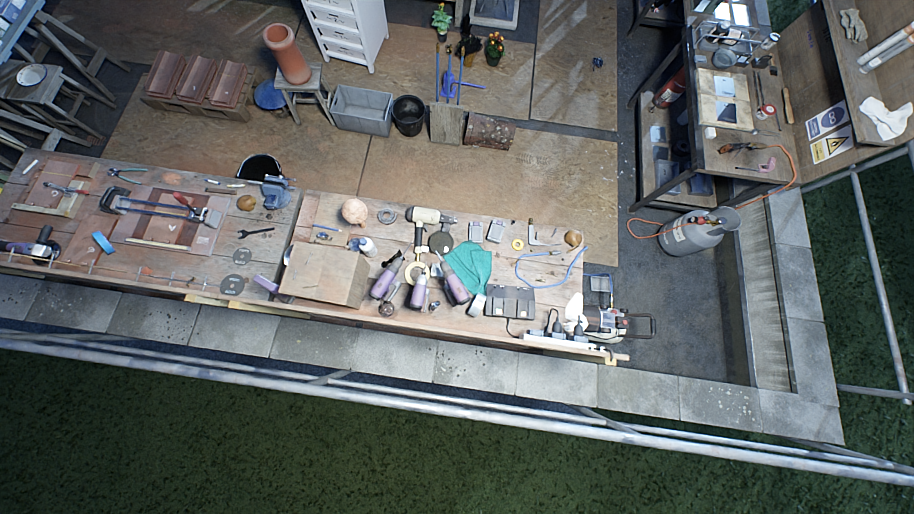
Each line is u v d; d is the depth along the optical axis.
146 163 2.728
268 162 2.551
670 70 3.223
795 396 1.932
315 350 1.905
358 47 2.824
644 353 2.454
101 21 3.122
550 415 1.586
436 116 2.540
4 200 1.728
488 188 2.779
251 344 1.901
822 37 2.004
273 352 1.894
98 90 2.919
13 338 1.478
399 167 2.803
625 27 3.359
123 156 2.738
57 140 2.503
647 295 2.579
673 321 2.529
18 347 1.331
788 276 2.141
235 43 3.108
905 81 1.589
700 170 2.017
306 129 2.875
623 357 1.214
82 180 1.744
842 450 1.778
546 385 1.898
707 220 2.249
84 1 3.183
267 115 2.899
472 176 2.806
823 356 2.003
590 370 1.930
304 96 2.970
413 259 1.720
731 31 2.200
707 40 2.277
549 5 3.393
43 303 1.923
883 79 1.675
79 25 3.100
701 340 2.496
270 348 1.903
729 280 2.529
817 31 2.039
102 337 1.874
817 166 1.924
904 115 1.571
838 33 1.766
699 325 2.528
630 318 2.523
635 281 2.607
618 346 2.461
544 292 1.696
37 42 3.028
